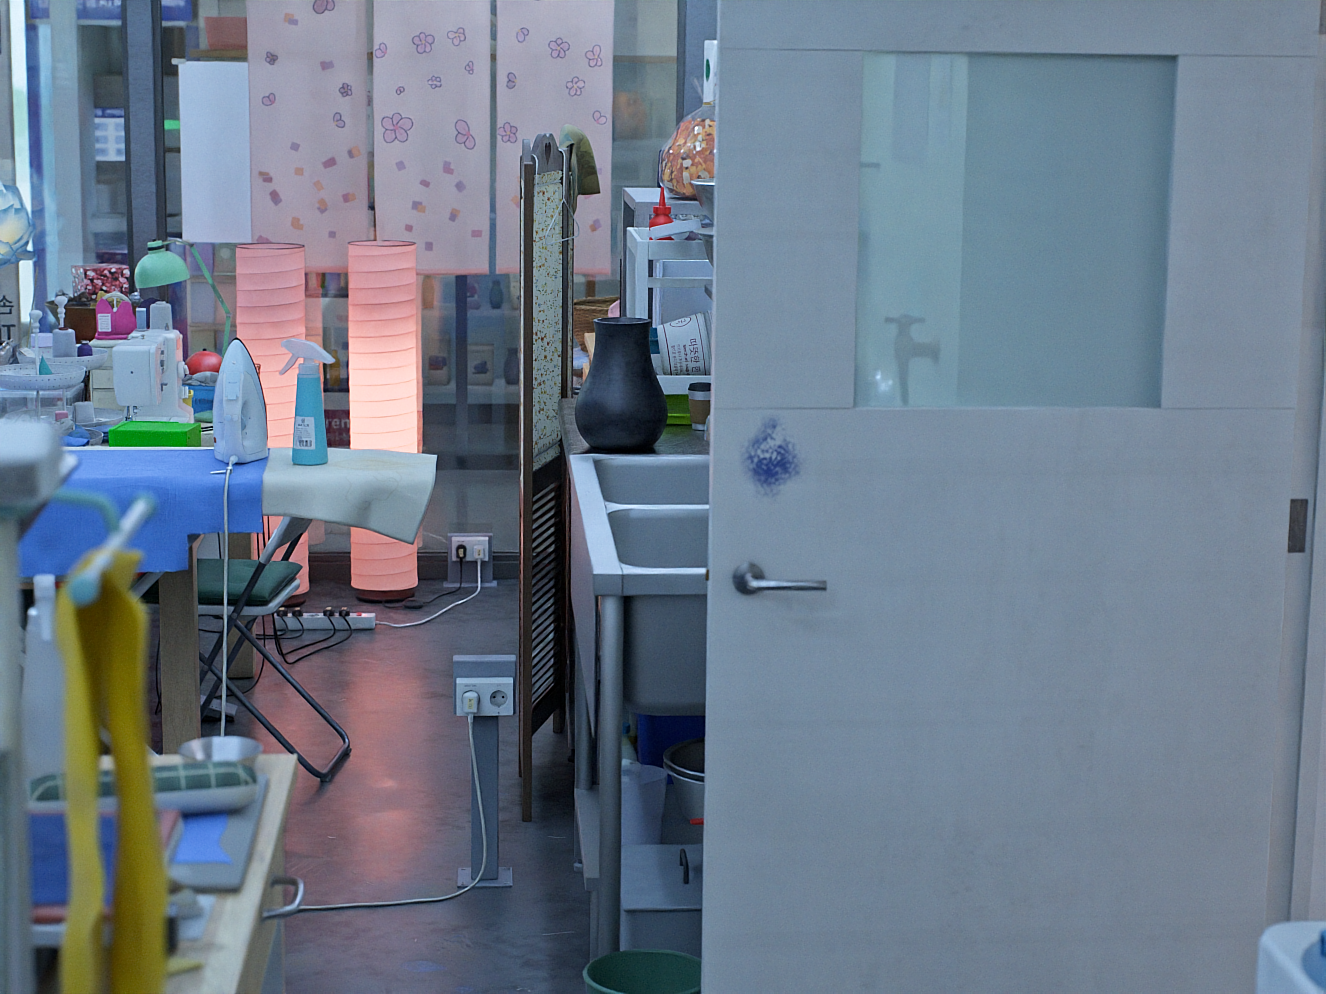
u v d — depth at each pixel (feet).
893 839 12.916
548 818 18.885
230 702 22.062
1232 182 12.436
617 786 13.700
